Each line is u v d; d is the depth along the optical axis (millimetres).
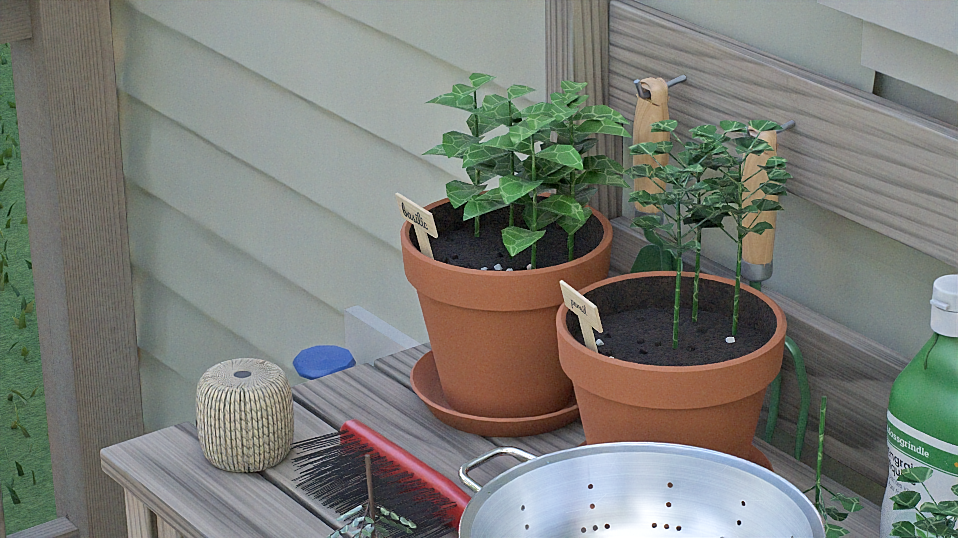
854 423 1949
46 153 2874
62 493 3107
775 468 1932
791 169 1933
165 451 1971
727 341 1853
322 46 2564
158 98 2897
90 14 2826
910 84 1873
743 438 1823
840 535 1726
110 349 2997
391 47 2459
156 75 2891
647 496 1735
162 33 2862
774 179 1802
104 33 2846
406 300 2556
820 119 1889
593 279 1946
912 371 1705
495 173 1962
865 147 1856
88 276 2943
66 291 2932
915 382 1701
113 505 3078
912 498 1623
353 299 2640
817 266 2007
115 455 1966
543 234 1903
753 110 1952
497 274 1905
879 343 1964
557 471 1719
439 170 2447
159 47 2874
